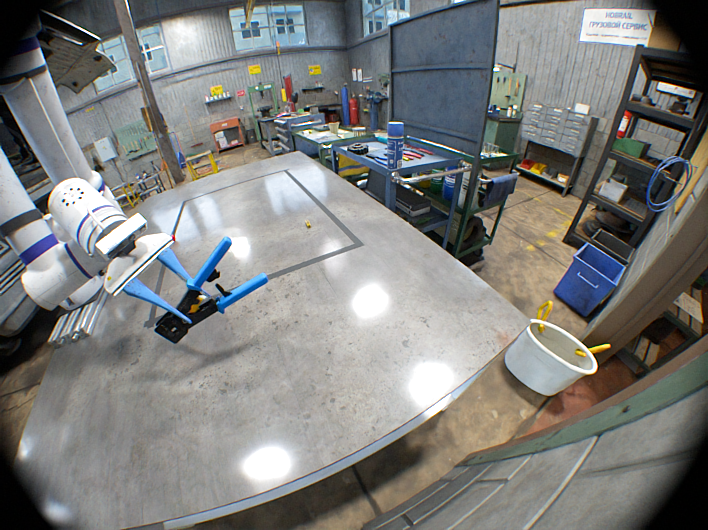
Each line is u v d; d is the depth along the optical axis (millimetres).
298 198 1003
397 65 1218
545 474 228
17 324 861
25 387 844
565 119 2094
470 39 744
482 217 2177
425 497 546
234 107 6013
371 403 355
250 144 6533
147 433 296
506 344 406
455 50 838
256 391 377
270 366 417
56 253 284
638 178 1698
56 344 407
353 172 1590
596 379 846
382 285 566
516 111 2918
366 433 317
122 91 4138
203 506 221
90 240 265
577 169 2421
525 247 1764
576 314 1184
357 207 891
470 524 238
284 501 664
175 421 322
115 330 481
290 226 817
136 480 229
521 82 2580
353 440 310
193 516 467
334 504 658
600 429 202
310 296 554
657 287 510
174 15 3664
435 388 363
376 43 5036
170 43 4070
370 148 1248
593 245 1241
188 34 4150
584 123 1900
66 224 252
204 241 795
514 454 396
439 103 1086
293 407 355
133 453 263
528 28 2064
